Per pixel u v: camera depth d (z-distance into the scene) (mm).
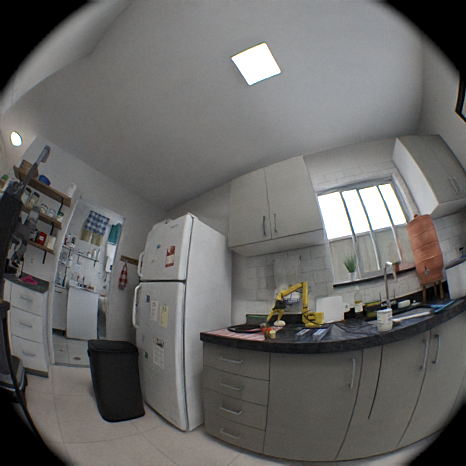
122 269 1720
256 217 1201
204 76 784
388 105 655
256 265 1428
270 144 1444
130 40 315
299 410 417
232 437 463
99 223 1953
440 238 544
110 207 1706
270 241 1118
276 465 251
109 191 1706
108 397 483
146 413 650
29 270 622
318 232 961
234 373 647
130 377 706
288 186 1137
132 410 563
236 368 653
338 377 412
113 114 904
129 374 712
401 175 856
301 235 1012
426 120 446
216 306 1193
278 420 432
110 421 366
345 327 654
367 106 781
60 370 535
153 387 763
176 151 1505
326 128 1157
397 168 885
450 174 339
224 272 1381
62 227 1080
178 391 665
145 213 2247
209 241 1277
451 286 251
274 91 905
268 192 1218
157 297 1003
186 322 901
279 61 647
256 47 541
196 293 1039
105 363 603
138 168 1658
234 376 640
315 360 497
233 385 621
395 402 186
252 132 1320
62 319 1355
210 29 405
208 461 298
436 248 441
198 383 813
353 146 1225
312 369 486
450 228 470
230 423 518
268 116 1142
